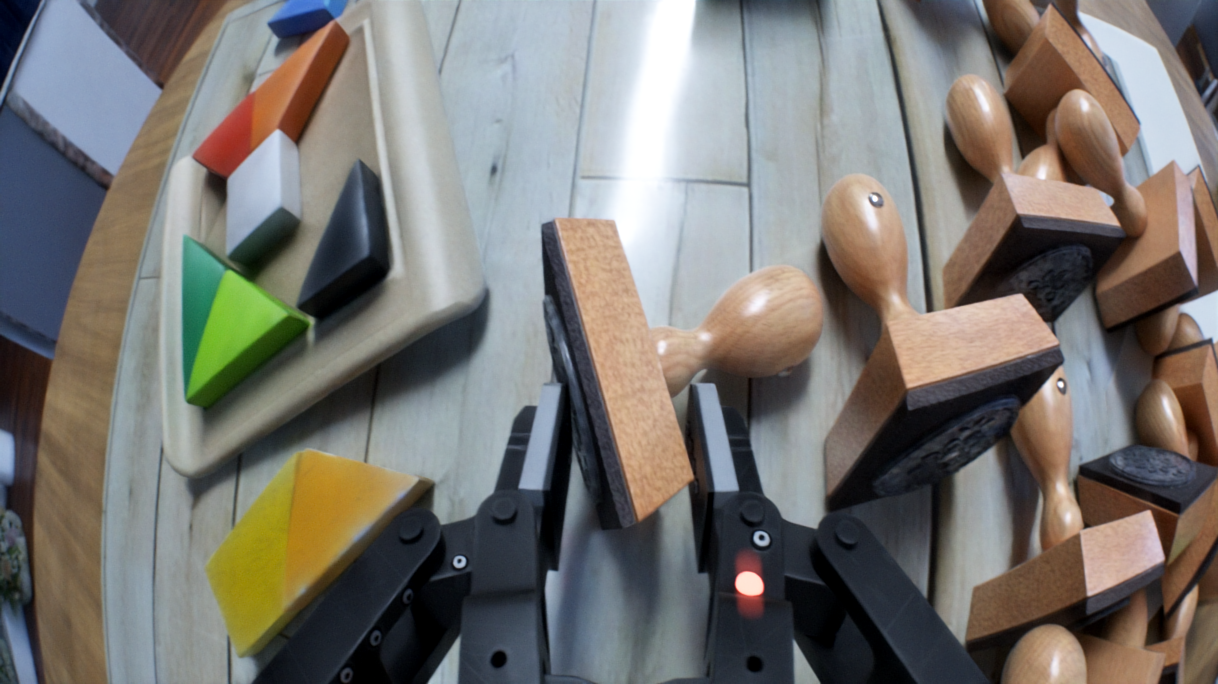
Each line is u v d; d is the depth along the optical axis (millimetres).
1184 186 88
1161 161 156
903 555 147
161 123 273
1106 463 125
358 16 213
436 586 85
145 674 169
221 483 187
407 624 92
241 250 184
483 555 83
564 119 203
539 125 204
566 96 205
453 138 208
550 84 208
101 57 545
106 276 247
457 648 160
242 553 161
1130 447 127
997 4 170
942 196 174
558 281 125
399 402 184
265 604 156
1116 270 134
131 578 183
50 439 228
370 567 80
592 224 132
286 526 161
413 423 181
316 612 71
